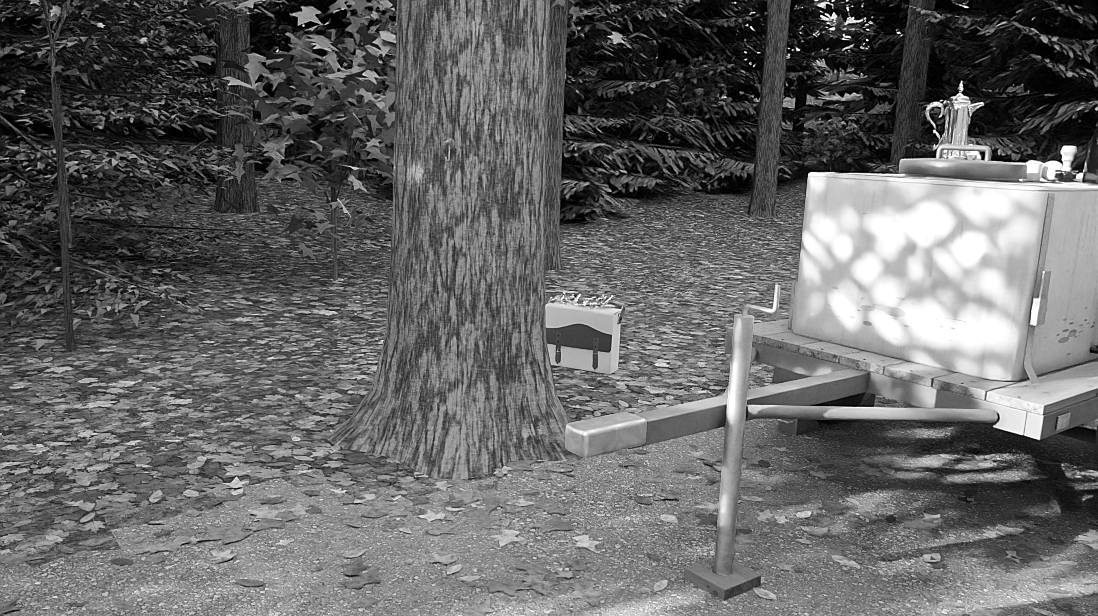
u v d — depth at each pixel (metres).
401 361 3.079
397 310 3.101
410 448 3.013
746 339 2.130
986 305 2.415
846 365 2.645
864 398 3.744
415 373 3.041
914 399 2.477
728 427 2.182
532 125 2.981
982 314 2.426
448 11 2.833
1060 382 2.441
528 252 3.050
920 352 2.579
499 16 2.832
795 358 2.787
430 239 2.970
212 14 5.287
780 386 2.393
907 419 2.274
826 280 2.812
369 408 3.163
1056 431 2.272
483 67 2.857
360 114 5.762
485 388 3.011
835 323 2.799
